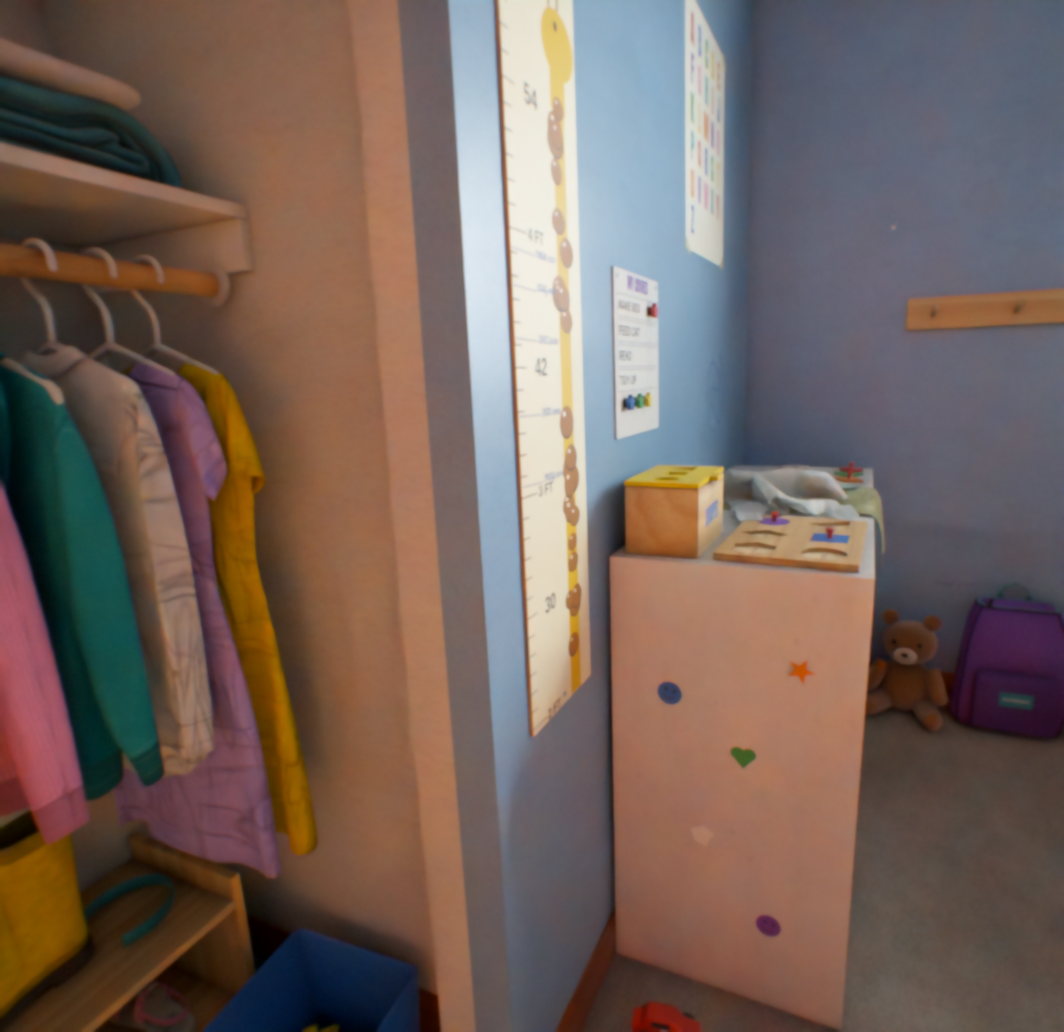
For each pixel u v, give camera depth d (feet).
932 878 4.571
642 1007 3.613
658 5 3.851
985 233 6.105
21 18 3.137
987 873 4.598
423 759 2.744
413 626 2.613
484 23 2.212
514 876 2.802
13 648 1.943
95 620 2.196
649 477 3.580
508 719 2.670
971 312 6.238
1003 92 5.842
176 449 2.555
